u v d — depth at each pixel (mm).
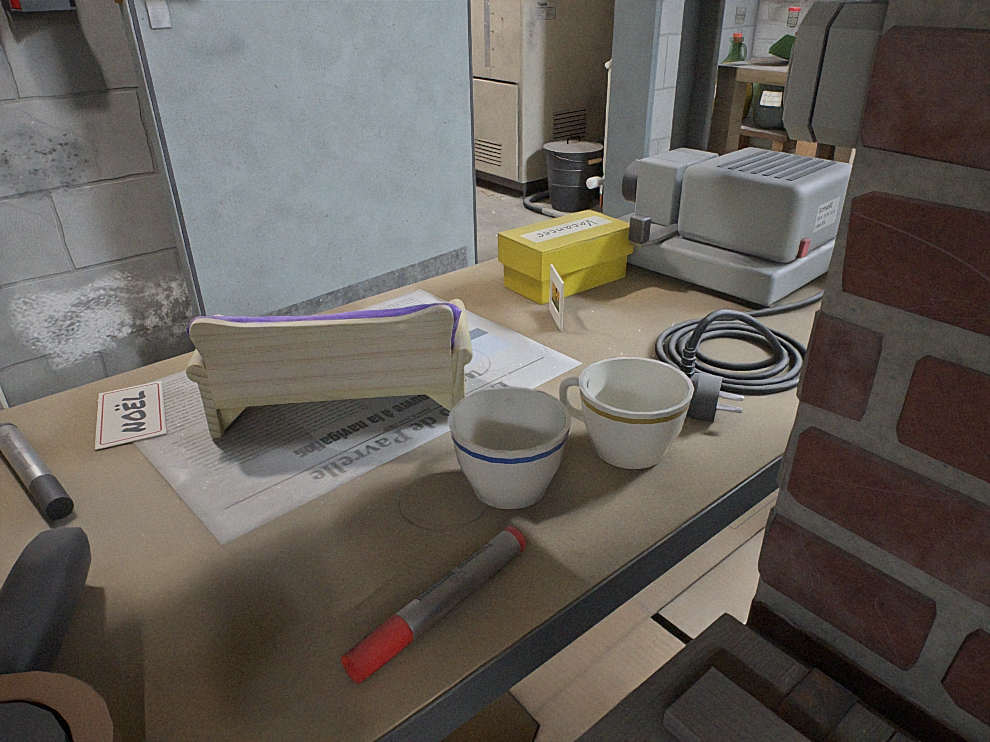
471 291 801
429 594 395
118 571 436
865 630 454
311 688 364
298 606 411
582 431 561
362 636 392
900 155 352
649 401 547
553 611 406
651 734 405
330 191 1990
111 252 1837
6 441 529
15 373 1798
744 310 751
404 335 527
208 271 1818
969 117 322
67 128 1678
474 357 666
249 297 1924
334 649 385
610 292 795
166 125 1630
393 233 2195
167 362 665
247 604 413
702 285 783
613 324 725
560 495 494
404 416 581
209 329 508
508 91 3455
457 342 548
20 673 310
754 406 590
